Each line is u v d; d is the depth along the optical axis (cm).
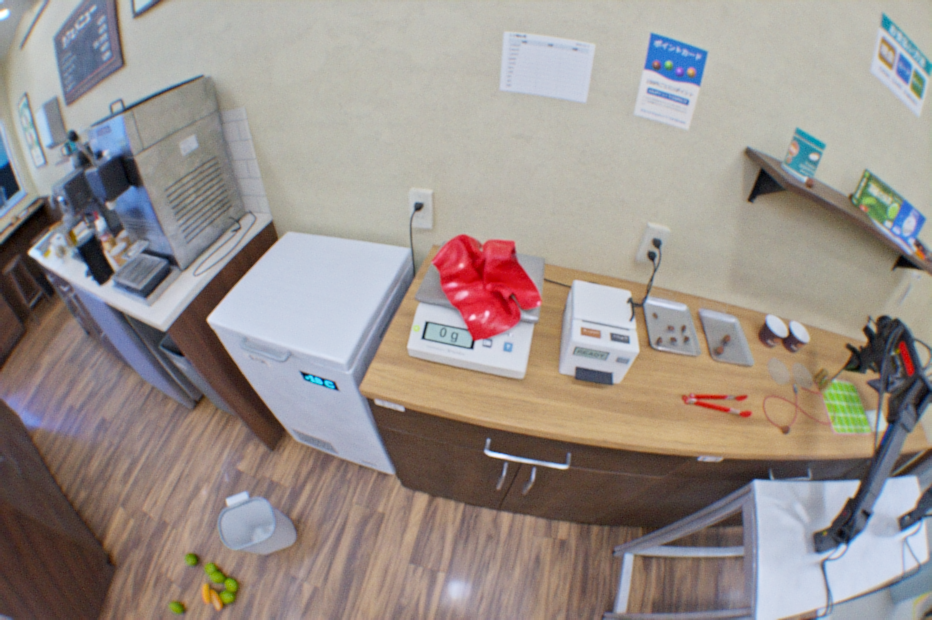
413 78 75.6
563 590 103.1
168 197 75.7
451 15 62.7
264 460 134.3
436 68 72.9
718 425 66.2
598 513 105.4
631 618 75.4
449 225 105.0
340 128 88.7
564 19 58.5
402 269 104.6
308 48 72.1
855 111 42.9
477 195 95.9
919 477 71.9
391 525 121.2
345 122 87.2
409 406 71.8
